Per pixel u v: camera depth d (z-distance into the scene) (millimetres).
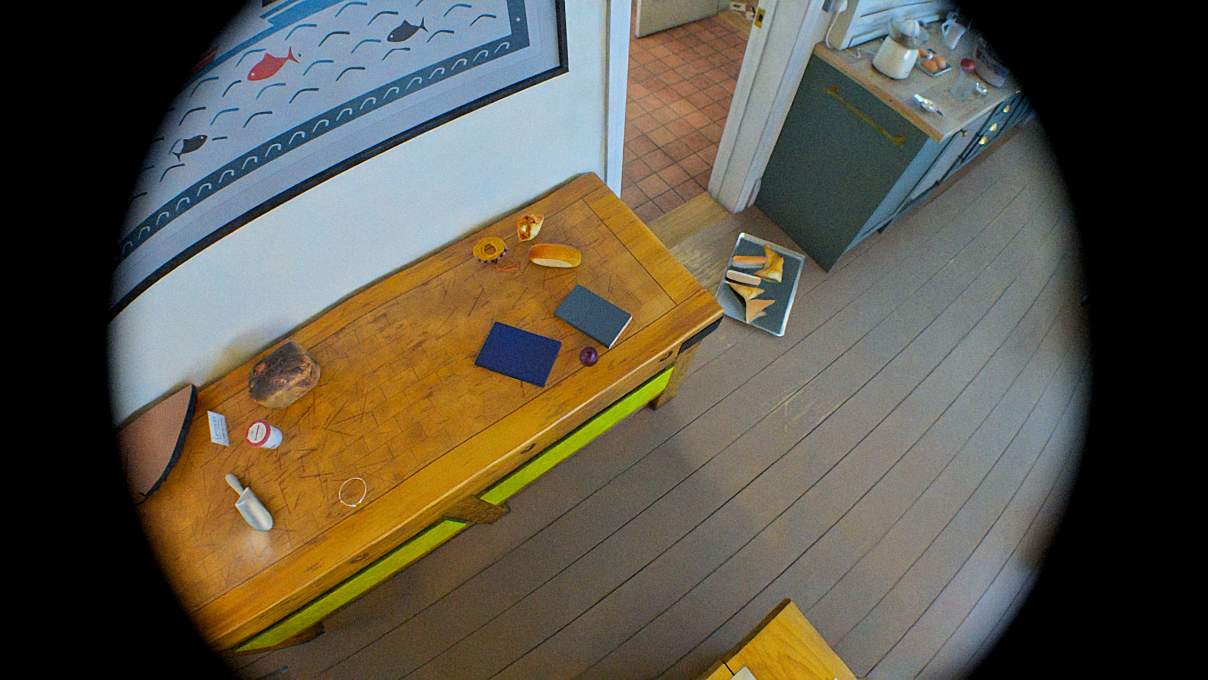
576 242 1261
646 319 1152
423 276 1211
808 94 1696
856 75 1475
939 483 1707
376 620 1494
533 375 1071
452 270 1219
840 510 1671
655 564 1595
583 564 1594
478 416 1034
